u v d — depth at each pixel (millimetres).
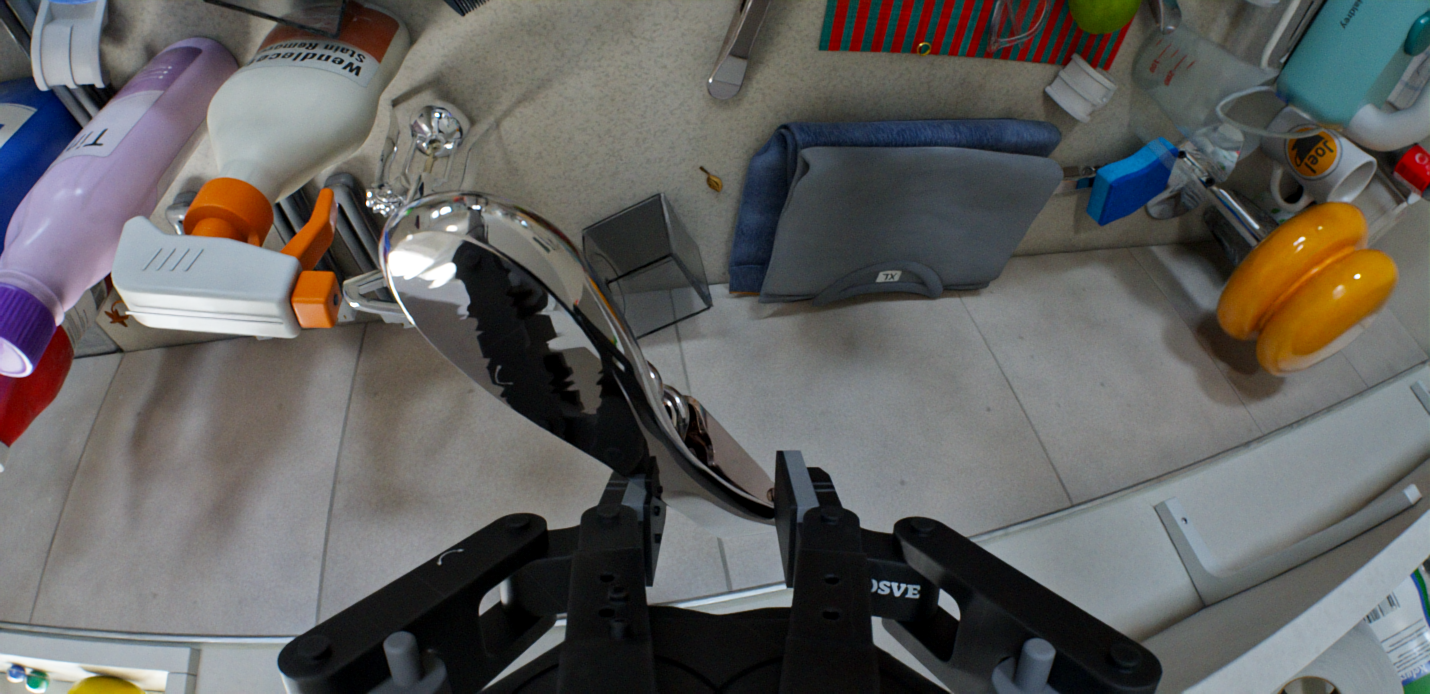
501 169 426
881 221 471
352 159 387
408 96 362
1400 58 287
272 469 410
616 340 87
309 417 445
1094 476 456
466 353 87
